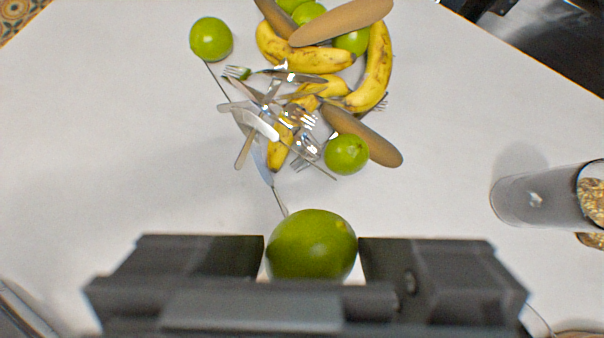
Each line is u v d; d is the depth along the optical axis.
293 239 0.146
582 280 0.350
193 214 0.367
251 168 0.380
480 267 0.070
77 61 0.414
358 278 0.351
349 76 0.410
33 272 0.352
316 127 0.393
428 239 0.079
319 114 0.397
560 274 0.352
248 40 0.422
